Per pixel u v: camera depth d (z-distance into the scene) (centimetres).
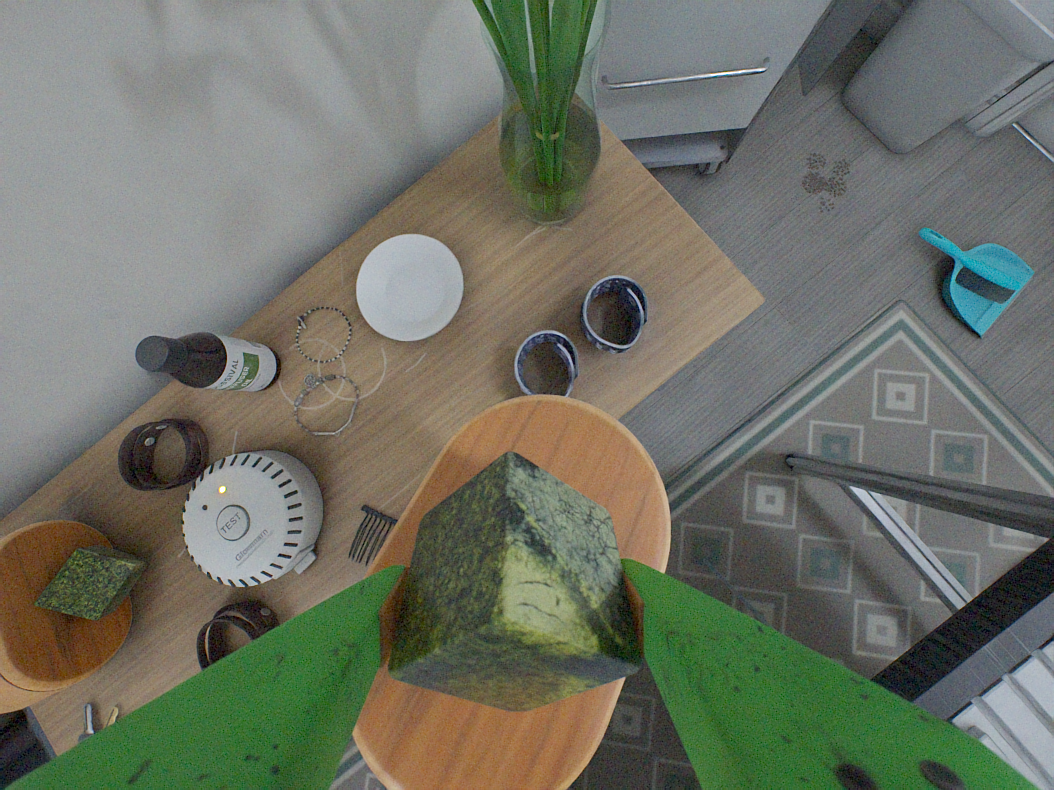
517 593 8.8
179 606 41.8
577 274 41.3
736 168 117.4
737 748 6.3
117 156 26.5
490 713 13.5
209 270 38.3
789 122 117.3
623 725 107.0
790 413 110.1
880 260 112.0
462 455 16.6
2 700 33.4
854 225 113.3
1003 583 43.4
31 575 35.9
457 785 12.9
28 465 43.4
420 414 41.5
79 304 32.8
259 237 39.0
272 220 38.4
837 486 107.6
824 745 6.1
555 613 9.2
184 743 6.3
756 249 115.0
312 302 43.5
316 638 9.0
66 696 42.0
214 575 37.6
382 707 13.6
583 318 37.4
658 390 114.0
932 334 108.8
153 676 41.5
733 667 7.9
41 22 20.0
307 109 32.0
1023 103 100.9
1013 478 104.3
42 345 33.6
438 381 41.6
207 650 41.2
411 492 40.9
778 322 112.8
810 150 116.1
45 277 29.5
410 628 10.6
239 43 25.8
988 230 110.3
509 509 10.3
